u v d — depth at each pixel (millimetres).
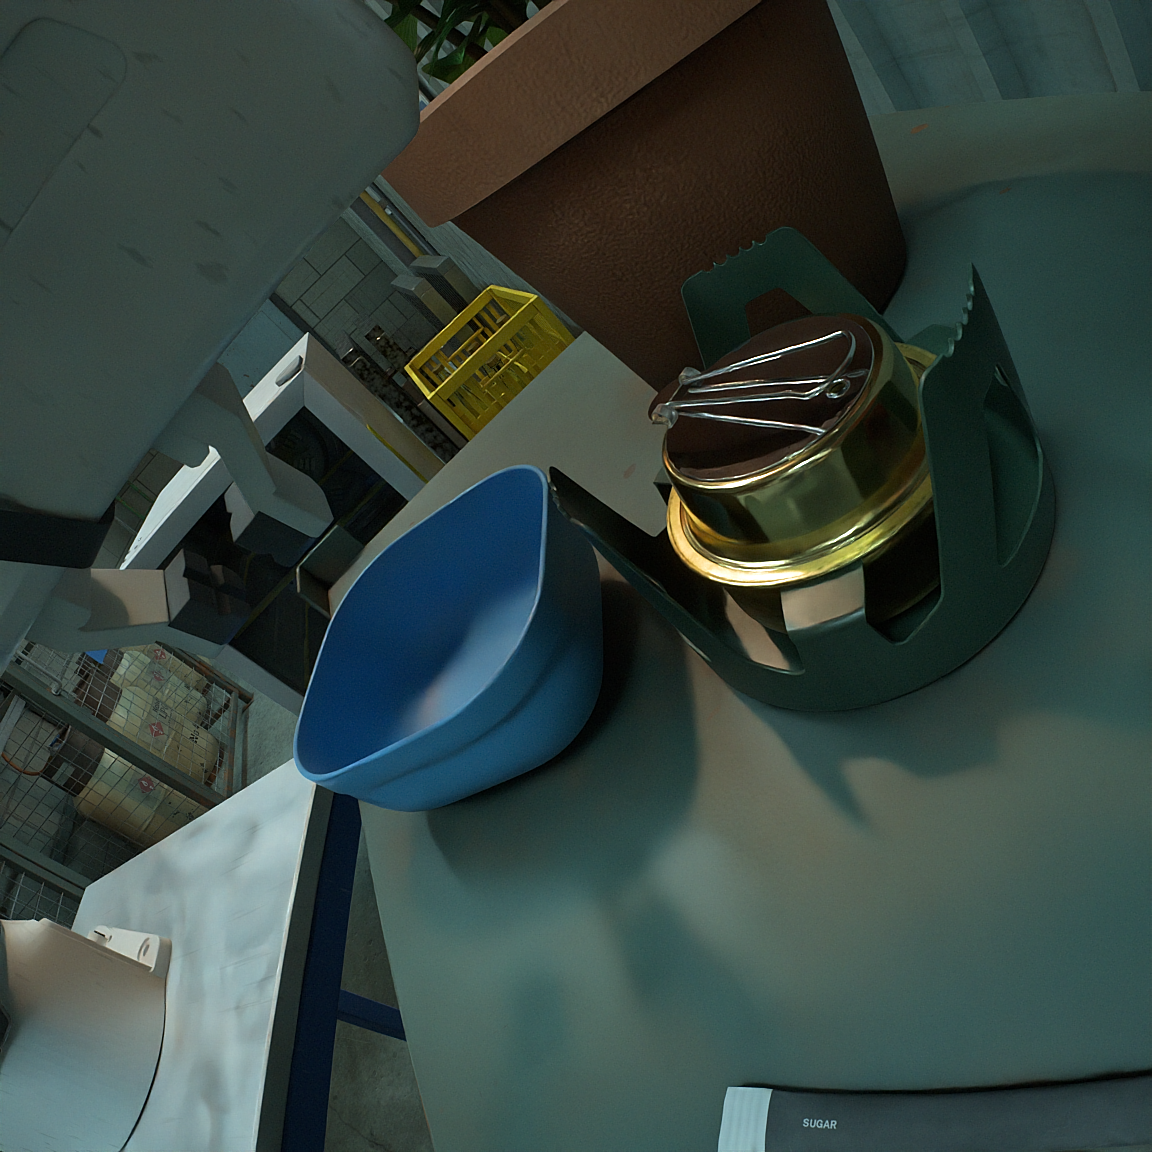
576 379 368
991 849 114
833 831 137
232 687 2676
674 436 165
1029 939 100
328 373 1225
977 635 134
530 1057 143
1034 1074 85
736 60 168
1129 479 138
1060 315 180
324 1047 314
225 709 2532
